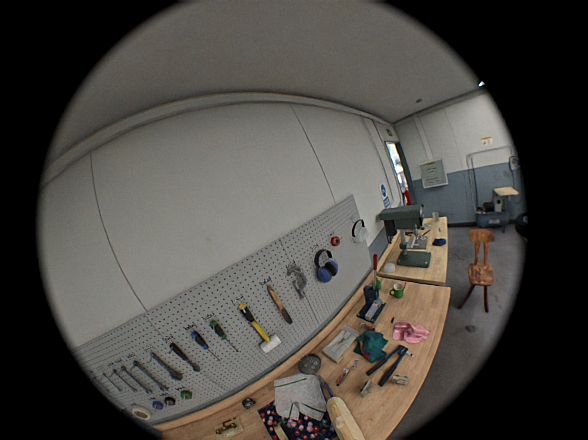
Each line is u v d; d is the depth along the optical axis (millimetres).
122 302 336
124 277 359
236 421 344
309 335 778
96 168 291
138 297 380
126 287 358
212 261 553
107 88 159
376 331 670
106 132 281
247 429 301
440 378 379
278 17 216
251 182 654
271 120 722
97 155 286
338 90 871
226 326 531
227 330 530
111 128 292
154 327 377
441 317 455
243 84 574
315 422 297
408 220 935
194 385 397
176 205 492
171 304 432
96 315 248
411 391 240
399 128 2101
